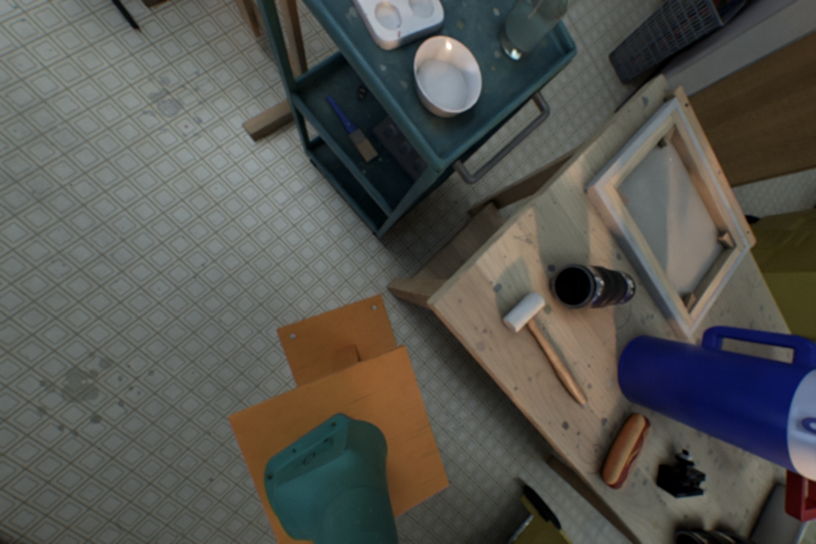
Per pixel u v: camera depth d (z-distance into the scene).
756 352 0.616
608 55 1.484
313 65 1.023
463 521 1.240
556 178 0.440
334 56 0.650
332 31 0.340
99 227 0.839
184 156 0.904
